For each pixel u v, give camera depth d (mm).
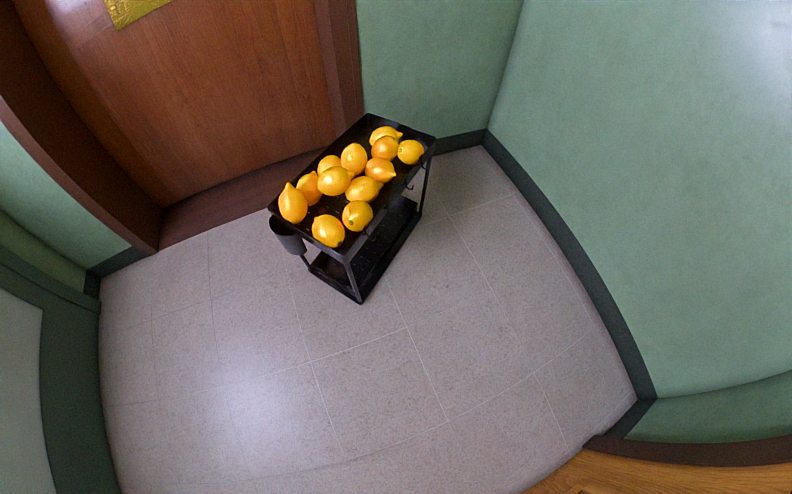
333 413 620
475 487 499
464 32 628
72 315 555
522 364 671
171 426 551
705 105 238
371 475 532
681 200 372
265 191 1000
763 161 140
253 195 991
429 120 902
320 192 551
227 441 555
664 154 385
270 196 986
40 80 249
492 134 1022
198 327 728
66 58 297
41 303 412
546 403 604
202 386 633
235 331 728
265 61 699
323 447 570
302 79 810
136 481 411
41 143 302
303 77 805
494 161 1074
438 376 669
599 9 364
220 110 767
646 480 224
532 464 515
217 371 662
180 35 493
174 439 530
